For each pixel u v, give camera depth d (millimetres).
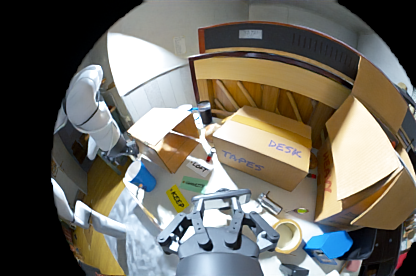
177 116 373
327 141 392
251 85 500
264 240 111
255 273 56
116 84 470
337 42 128
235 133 351
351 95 216
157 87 983
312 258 243
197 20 684
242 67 393
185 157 460
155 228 393
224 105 660
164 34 538
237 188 392
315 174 424
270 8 916
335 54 174
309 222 317
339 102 321
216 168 436
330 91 311
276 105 496
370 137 138
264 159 320
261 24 195
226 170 432
